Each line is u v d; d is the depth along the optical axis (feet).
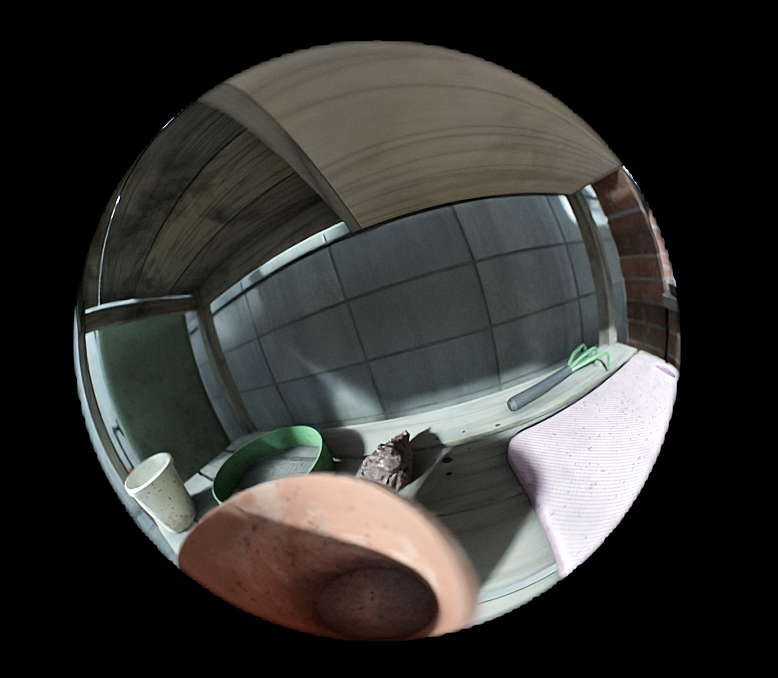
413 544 0.210
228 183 0.563
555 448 0.448
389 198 0.773
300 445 1.256
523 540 0.240
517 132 0.275
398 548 0.260
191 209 0.550
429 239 1.602
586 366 0.833
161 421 0.931
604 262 0.700
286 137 0.270
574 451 0.373
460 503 0.513
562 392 0.789
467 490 0.559
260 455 1.128
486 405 1.063
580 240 1.207
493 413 0.959
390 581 0.255
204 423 1.433
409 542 0.221
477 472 0.626
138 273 0.579
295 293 1.939
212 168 0.406
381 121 0.298
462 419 1.033
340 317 1.903
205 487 0.758
